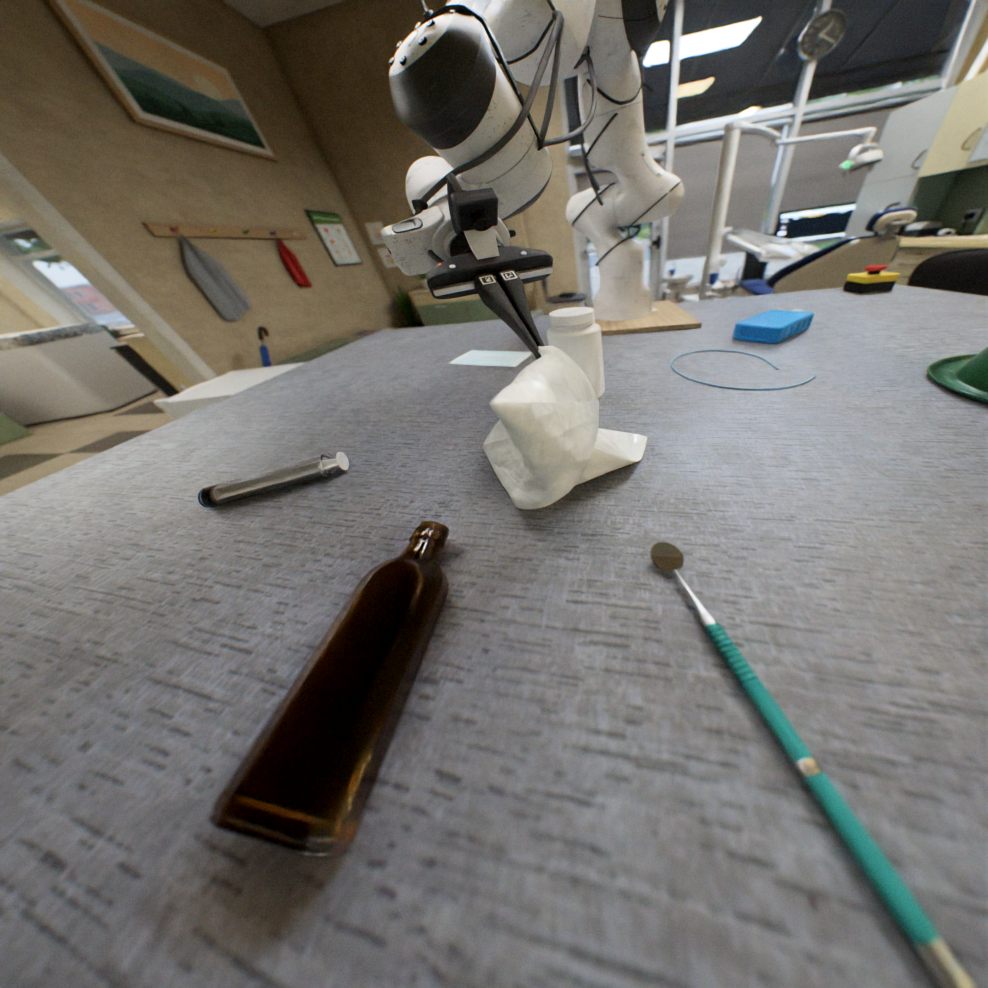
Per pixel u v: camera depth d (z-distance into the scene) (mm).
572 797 132
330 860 125
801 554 214
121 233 1665
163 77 1886
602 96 531
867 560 205
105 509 363
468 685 171
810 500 253
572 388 240
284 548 276
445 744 151
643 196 638
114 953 113
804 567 206
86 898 124
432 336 993
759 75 3334
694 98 3573
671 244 3556
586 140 606
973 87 1678
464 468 348
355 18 2507
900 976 94
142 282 1727
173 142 1927
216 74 2182
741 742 140
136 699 185
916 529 220
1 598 265
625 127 562
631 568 220
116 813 144
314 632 207
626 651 176
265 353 2109
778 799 125
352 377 706
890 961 96
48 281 4834
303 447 438
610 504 275
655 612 192
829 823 119
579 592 209
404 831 130
